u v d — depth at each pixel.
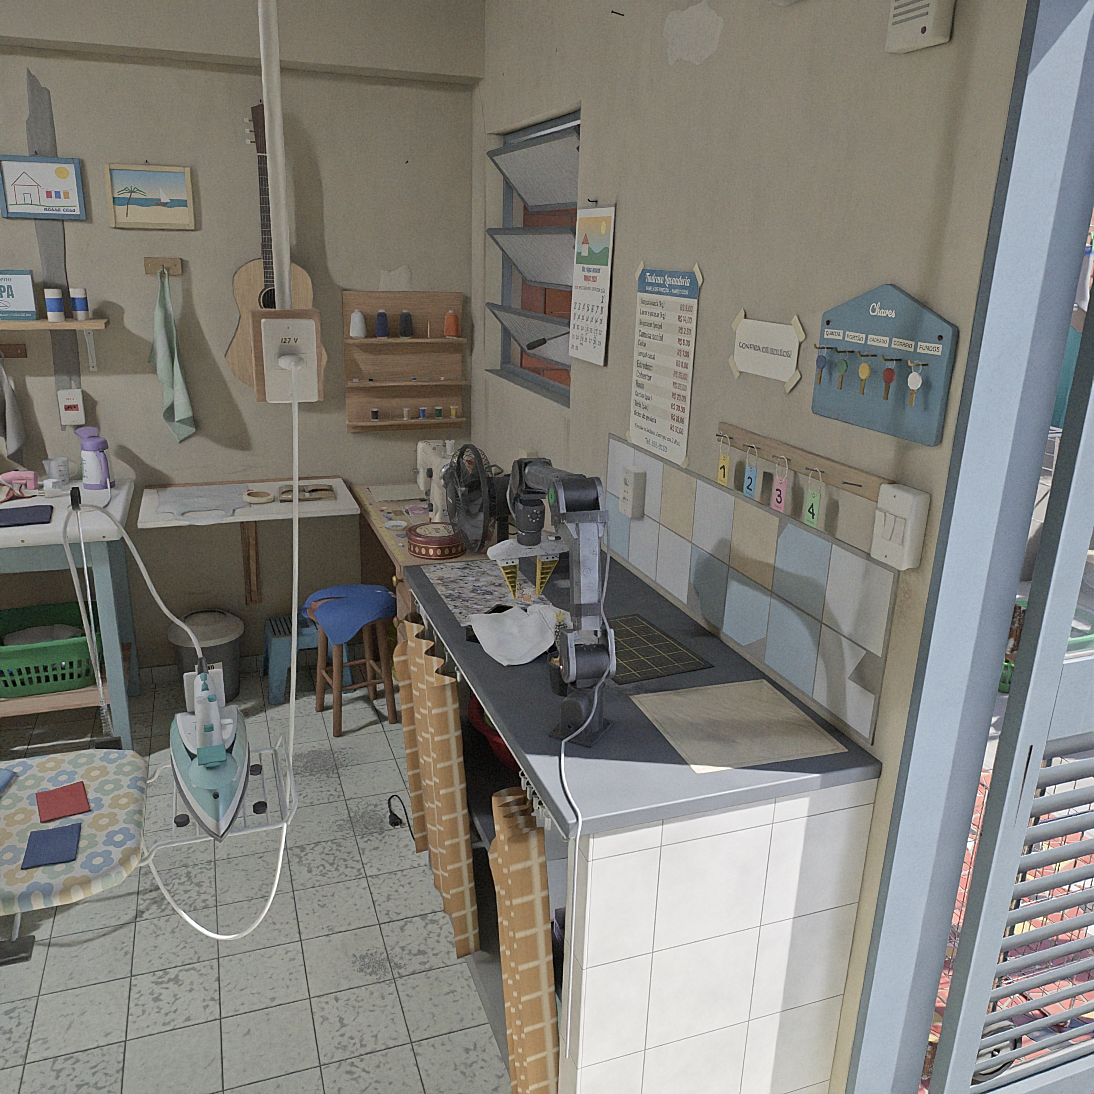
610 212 2.340
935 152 1.317
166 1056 1.990
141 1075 1.943
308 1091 1.917
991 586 1.410
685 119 1.967
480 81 3.285
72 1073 1.943
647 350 2.213
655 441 2.211
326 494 3.311
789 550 1.725
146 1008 2.112
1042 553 1.404
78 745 3.193
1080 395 1.322
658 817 1.400
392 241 3.453
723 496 1.931
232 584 3.637
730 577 1.932
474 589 2.242
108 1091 1.905
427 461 3.111
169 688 3.613
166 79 3.062
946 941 1.634
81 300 3.084
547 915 1.527
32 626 3.265
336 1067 1.974
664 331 2.124
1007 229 1.224
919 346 1.357
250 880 2.543
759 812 1.474
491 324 3.488
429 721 2.144
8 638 3.083
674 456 2.127
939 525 1.367
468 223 3.525
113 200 3.105
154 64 3.038
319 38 3.029
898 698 1.483
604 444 2.506
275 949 2.298
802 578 1.692
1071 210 1.249
